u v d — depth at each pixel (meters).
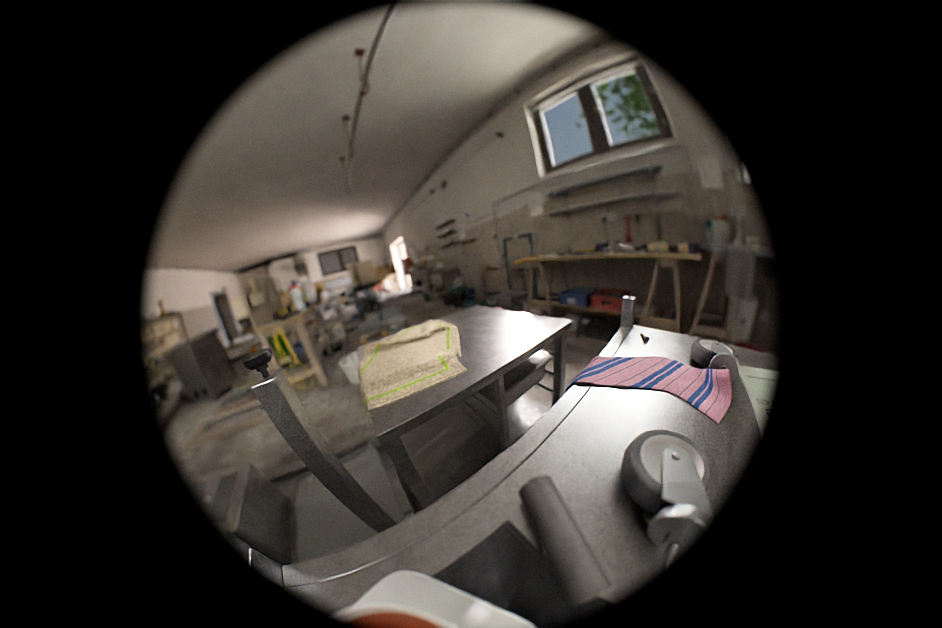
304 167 2.411
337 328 3.151
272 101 0.895
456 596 0.067
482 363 0.528
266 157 1.696
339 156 2.526
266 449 0.895
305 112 1.320
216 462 0.662
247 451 0.844
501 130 2.241
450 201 3.864
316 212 4.493
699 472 0.077
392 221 7.427
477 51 1.073
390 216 7.060
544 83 1.433
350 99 1.428
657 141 0.944
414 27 0.679
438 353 0.631
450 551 0.109
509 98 1.877
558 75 1.255
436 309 3.930
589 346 1.549
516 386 0.666
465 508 0.147
